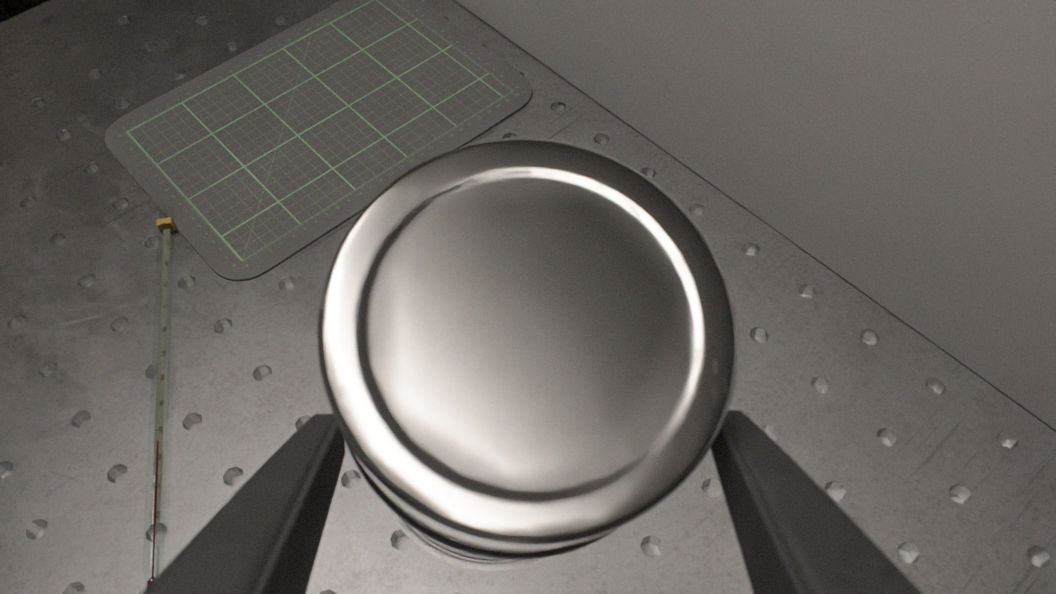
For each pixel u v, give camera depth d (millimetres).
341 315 140
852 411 553
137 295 620
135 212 665
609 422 138
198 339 597
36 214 666
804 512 125
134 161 692
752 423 153
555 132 702
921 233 532
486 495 133
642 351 143
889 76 484
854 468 531
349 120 712
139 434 557
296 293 617
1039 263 480
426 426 136
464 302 143
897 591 108
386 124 709
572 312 144
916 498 519
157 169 686
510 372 140
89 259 640
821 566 113
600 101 715
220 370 582
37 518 526
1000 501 517
